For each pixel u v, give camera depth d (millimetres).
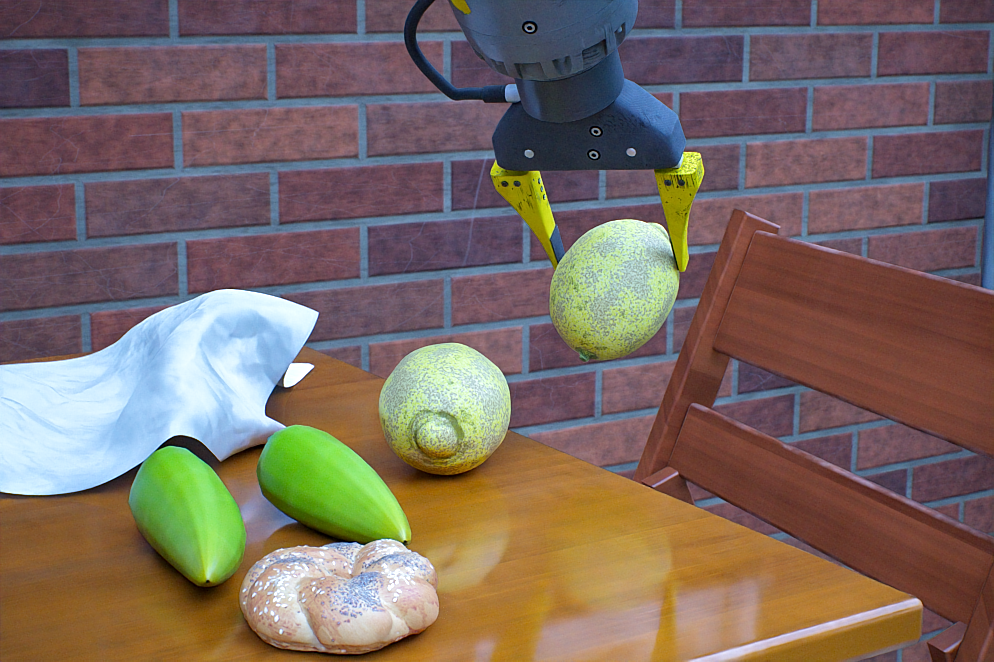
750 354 1325
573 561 822
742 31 2098
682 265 1038
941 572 1078
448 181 1928
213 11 1751
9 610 757
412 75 1880
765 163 2155
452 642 723
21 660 702
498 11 880
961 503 2454
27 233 1696
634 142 969
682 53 2059
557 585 790
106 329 1756
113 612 755
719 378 1386
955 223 2344
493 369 961
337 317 1889
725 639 728
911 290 1183
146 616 750
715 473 1318
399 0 1855
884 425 2347
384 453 1004
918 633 777
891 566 1119
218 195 1791
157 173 1753
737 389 2201
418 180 1908
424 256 1930
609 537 857
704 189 2114
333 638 697
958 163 2325
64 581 793
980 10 2293
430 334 1953
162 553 804
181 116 1755
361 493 828
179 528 787
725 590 785
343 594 704
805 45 2152
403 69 1873
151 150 1745
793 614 756
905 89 2251
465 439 929
